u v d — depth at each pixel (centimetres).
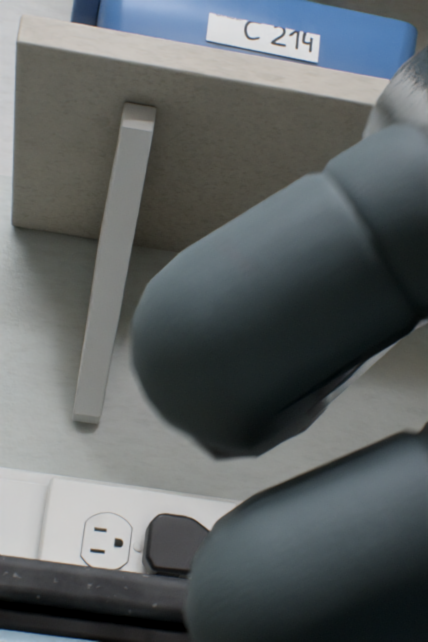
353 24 70.8
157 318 8.4
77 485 74.4
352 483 7.9
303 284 8.1
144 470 81.0
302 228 8.2
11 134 88.0
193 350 8.2
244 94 66.6
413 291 8.1
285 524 7.9
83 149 74.1
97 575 38.2
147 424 82.1
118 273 73.4
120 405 82.3
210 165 74.3
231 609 7.8
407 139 8.3
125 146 68.5
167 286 8.4
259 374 8.1
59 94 68.6
